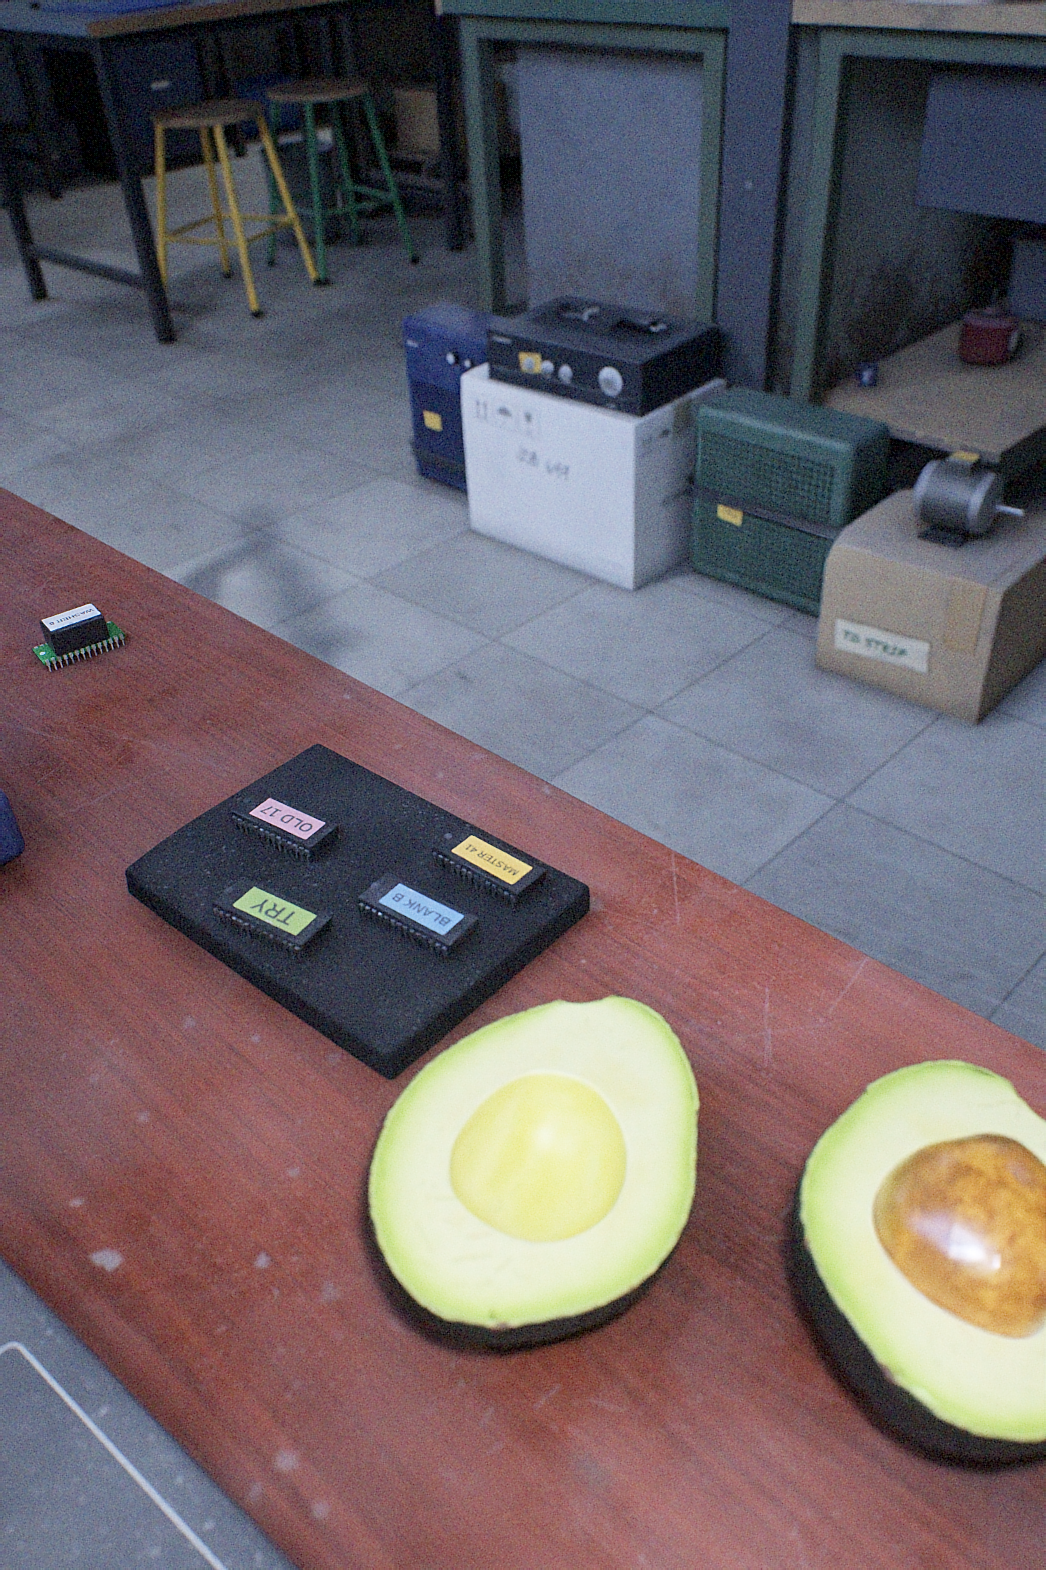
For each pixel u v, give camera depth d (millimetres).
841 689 1882
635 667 1961
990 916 1482
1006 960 1424
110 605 574
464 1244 264
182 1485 244
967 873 1543
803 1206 258
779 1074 340
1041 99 1708
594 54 2184
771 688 1894
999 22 1592
